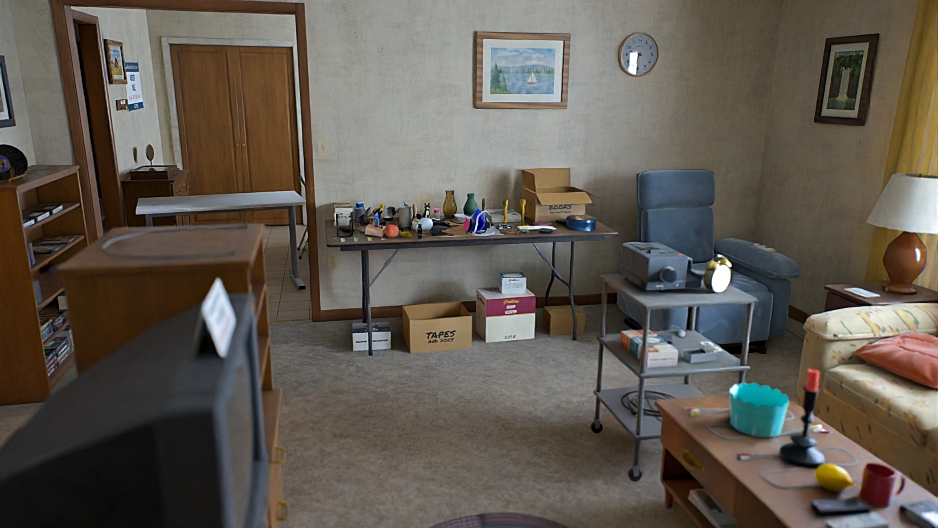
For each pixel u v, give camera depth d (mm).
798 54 4822
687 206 4641
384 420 3429
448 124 4676
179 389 1198
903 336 3161
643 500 2796
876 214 3511
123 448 1132
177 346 1435
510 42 4604
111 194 5825
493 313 4423
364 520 2651
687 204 4615
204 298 1882
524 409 3555
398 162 4670
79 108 4186
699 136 5094
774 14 4975
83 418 1237
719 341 4100
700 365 2887
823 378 3201
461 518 2657
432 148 4695
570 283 4525
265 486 1769
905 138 3797
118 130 5947
